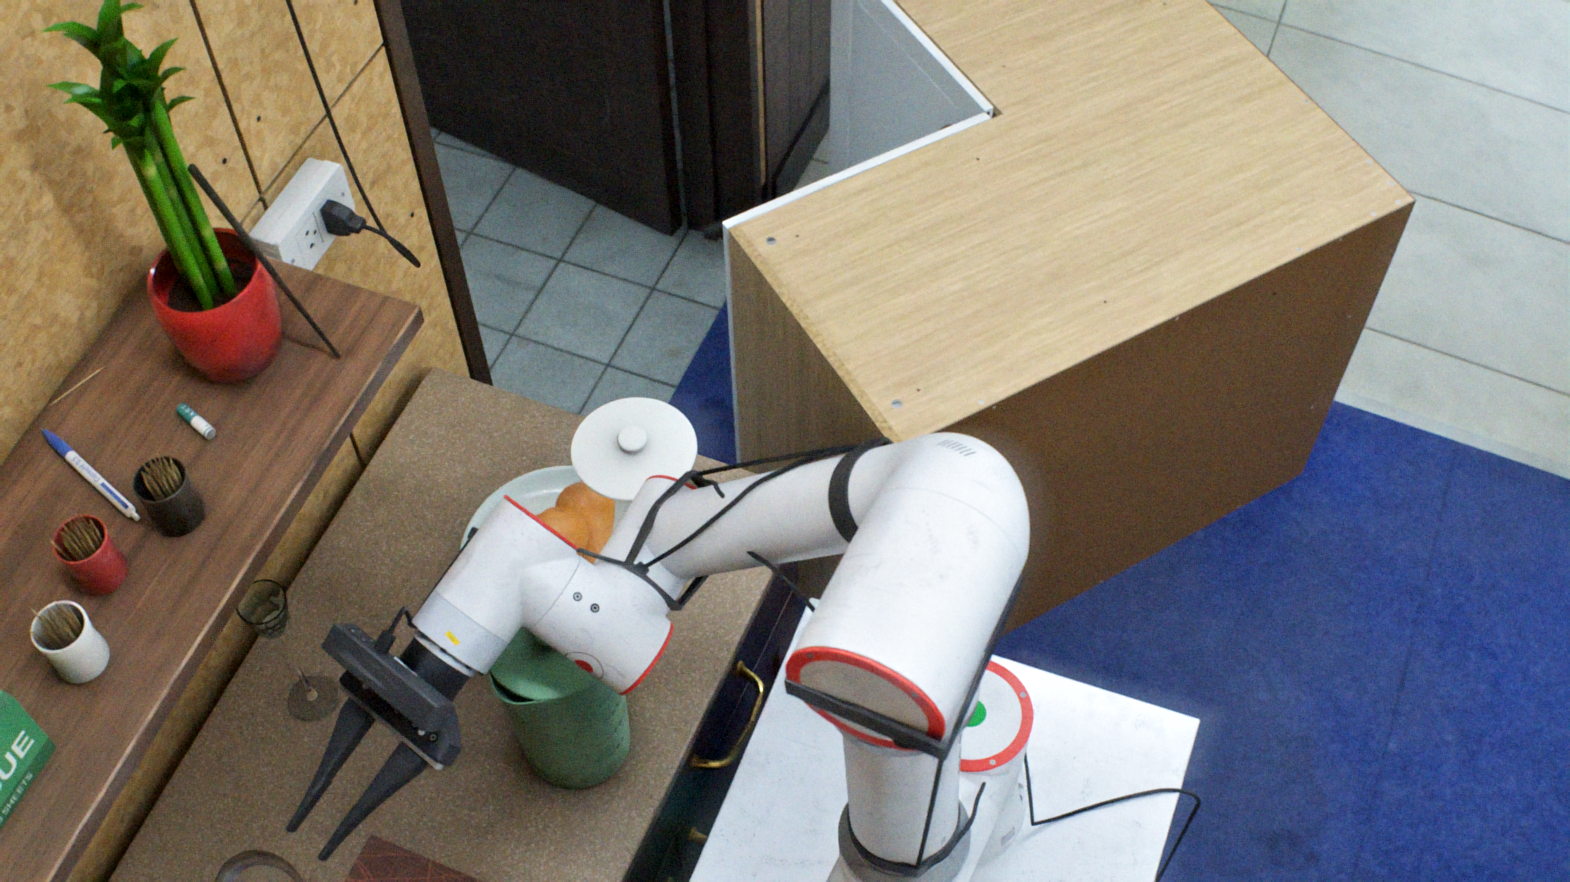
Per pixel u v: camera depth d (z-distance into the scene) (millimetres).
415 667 1414
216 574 1297
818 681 1133
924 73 2579
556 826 1726
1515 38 3601
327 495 1944
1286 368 2570
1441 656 2766
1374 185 2371
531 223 3306
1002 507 1153
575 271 3237
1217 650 2780
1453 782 2643
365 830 1724
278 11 1521
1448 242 3266
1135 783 1712
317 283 1454
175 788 1750
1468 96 3495
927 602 1104
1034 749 1734
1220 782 2653
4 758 1158
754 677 1929
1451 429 3017
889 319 2240
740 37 2807
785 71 3069
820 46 3224
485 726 1788
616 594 1450
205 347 1338
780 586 2015
